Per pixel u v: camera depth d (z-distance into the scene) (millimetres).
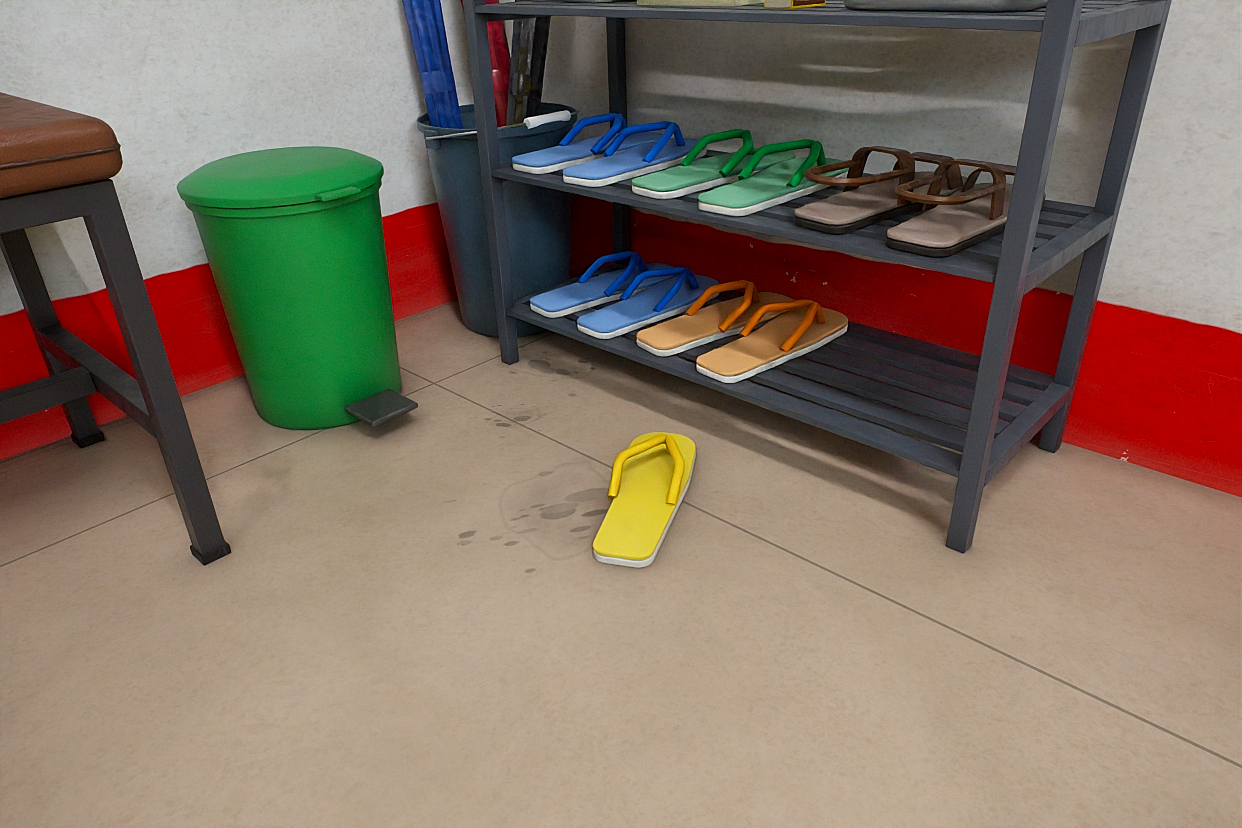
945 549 870
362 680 736
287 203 970
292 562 883
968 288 1057
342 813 622
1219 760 640
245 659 762
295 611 817
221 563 885
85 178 695
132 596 843
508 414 1152
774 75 1131
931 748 657
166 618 813
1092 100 891
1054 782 627
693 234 1326
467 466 1038
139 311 762
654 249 1394
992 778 632
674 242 1359
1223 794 614
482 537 911
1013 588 815
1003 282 733
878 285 1140
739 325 1135
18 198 671
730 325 1120
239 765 662
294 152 1090
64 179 683
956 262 768
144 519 960
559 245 1344
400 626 794
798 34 1086
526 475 1016
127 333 765
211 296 1217
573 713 697
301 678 740
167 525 948
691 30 1192
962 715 684
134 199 1106
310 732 688
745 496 964
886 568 846
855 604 802
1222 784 622
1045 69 651
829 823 604
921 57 993
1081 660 732
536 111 1284
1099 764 640
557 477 1011
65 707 719
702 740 670
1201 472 952
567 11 957
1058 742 658
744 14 809
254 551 902
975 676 719
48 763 669
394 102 1333
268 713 707
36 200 680
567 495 977
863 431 905
